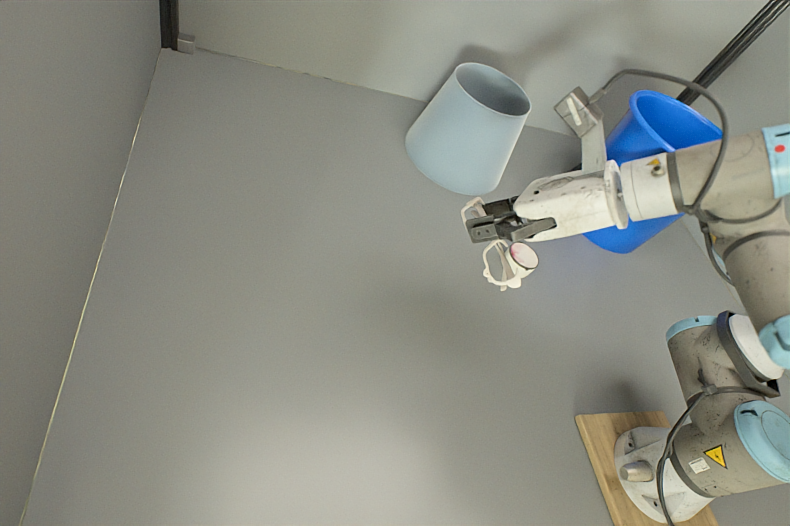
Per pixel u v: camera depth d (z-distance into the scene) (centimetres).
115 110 60.7
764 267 40.4
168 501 46.8
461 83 97.8
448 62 105.0
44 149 39.0
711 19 105.5
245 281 65.2
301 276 69.0
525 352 75.3
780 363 38.4
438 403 64.1
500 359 72.6
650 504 62.0
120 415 49.9
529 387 71.2
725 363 59.0
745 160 38.9
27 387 40.5
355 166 88.7
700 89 38.8
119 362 53.1
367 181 87.3
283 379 58.5
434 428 61.7
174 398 52.8
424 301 74.3
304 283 68.4
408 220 84.7
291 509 50.2
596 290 91.4
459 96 85.3
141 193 68.1
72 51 43.2
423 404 63.2
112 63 57.1
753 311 40.2
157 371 53.9
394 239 80.5
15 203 34.7
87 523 43.6
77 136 46.9
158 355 55.0
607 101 121.1
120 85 61.9
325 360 62.1
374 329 67.8
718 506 70.1
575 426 69.8
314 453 54.5
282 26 92.9
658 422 74.3
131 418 50.1
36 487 43.9
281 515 49.5
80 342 52.9
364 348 65.3
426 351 68.7
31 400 41.7
